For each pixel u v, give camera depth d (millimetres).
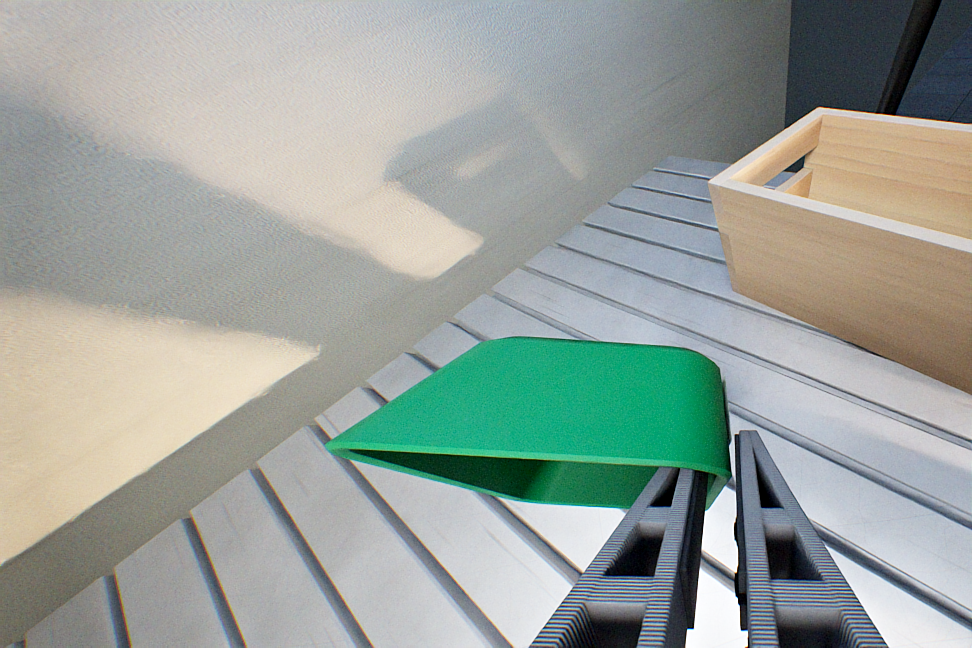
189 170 243
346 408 296
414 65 306
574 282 351
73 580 308
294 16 244
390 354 427
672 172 462
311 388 378
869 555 188
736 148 833
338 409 296
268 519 244
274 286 310
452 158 368
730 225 202
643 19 458
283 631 200
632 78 494
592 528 208
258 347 324
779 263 209
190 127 234
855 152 212
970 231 216
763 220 177
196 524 251
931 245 127
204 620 210
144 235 243
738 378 255
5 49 180
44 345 234
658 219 396
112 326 252
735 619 173
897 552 179
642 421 55
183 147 236
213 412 323
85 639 214
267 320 319
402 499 238
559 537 208
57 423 256
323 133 284
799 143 204
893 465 204
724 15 571
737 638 168
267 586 217
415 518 229
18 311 221
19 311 221
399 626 193
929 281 146
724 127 745
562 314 325
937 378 228
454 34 316
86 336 246
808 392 240
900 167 204
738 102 737
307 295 332
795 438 233
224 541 239
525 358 68
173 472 323
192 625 210
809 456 214
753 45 674
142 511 320
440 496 235
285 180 282
